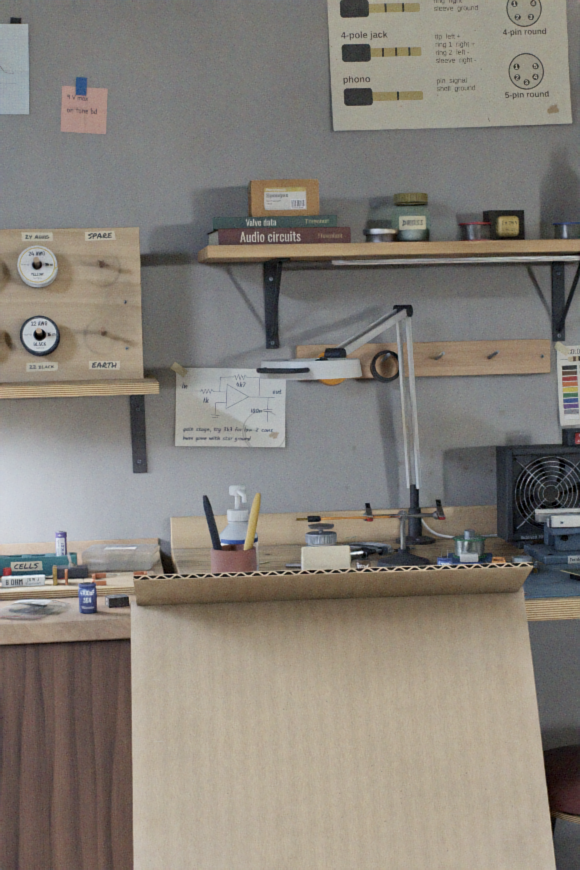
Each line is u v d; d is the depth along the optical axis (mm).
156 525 2724
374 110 2708
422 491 2776
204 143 2684
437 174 2737
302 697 776
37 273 2476
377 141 2719
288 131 2700
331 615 793
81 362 2541
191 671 778
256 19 2678
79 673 2119
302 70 2695
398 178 2729
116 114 2662
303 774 760
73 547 2699
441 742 769
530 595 2192
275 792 756
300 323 2727
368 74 2706
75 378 2542
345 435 2752
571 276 2779
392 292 2743
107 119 2661
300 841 747
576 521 2478
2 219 2652
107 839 2141
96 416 2697
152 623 787
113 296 2539
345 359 2355
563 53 2743
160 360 2703
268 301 2713
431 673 783
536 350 2762
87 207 2668
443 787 761
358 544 2654
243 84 2684
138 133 2669
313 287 2725
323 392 2741
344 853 746
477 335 2767
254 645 785
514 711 777
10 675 2108
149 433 2710
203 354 2711
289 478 2746
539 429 2793
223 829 748
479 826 754
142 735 764
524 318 2775
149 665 778
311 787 758
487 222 2533
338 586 777
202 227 2694
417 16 2709
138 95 2664
